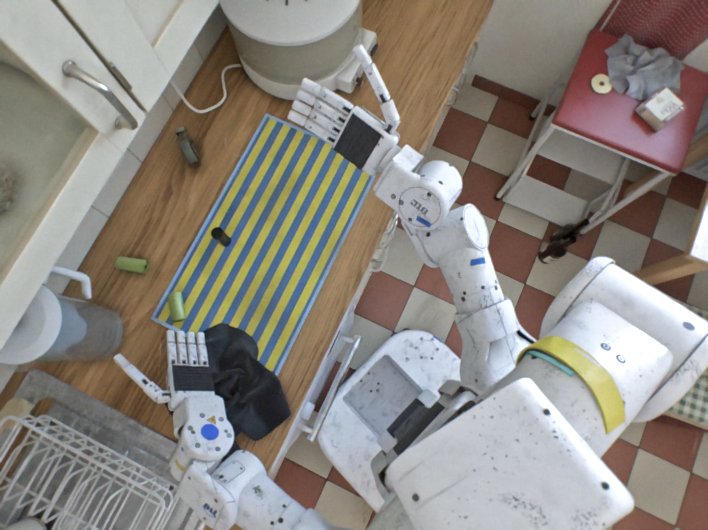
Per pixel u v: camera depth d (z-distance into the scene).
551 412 0.324
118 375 1.053
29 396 1.043
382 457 0.819
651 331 0.453
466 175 2.088
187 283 1.094
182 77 1.174
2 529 0.903
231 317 1.076
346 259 1.106
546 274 1.986
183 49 0.604
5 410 1.001
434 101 1.195
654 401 0.453
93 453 1.021
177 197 1.145
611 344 0.437
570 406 0.407
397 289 1.979
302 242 1.113
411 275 1.991
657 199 2.054
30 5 0.391
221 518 0.732
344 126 0.754
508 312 0.740
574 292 0.489
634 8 1.469
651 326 0.455
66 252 1.052
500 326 0.731
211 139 1.178
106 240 1.123
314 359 1.056
